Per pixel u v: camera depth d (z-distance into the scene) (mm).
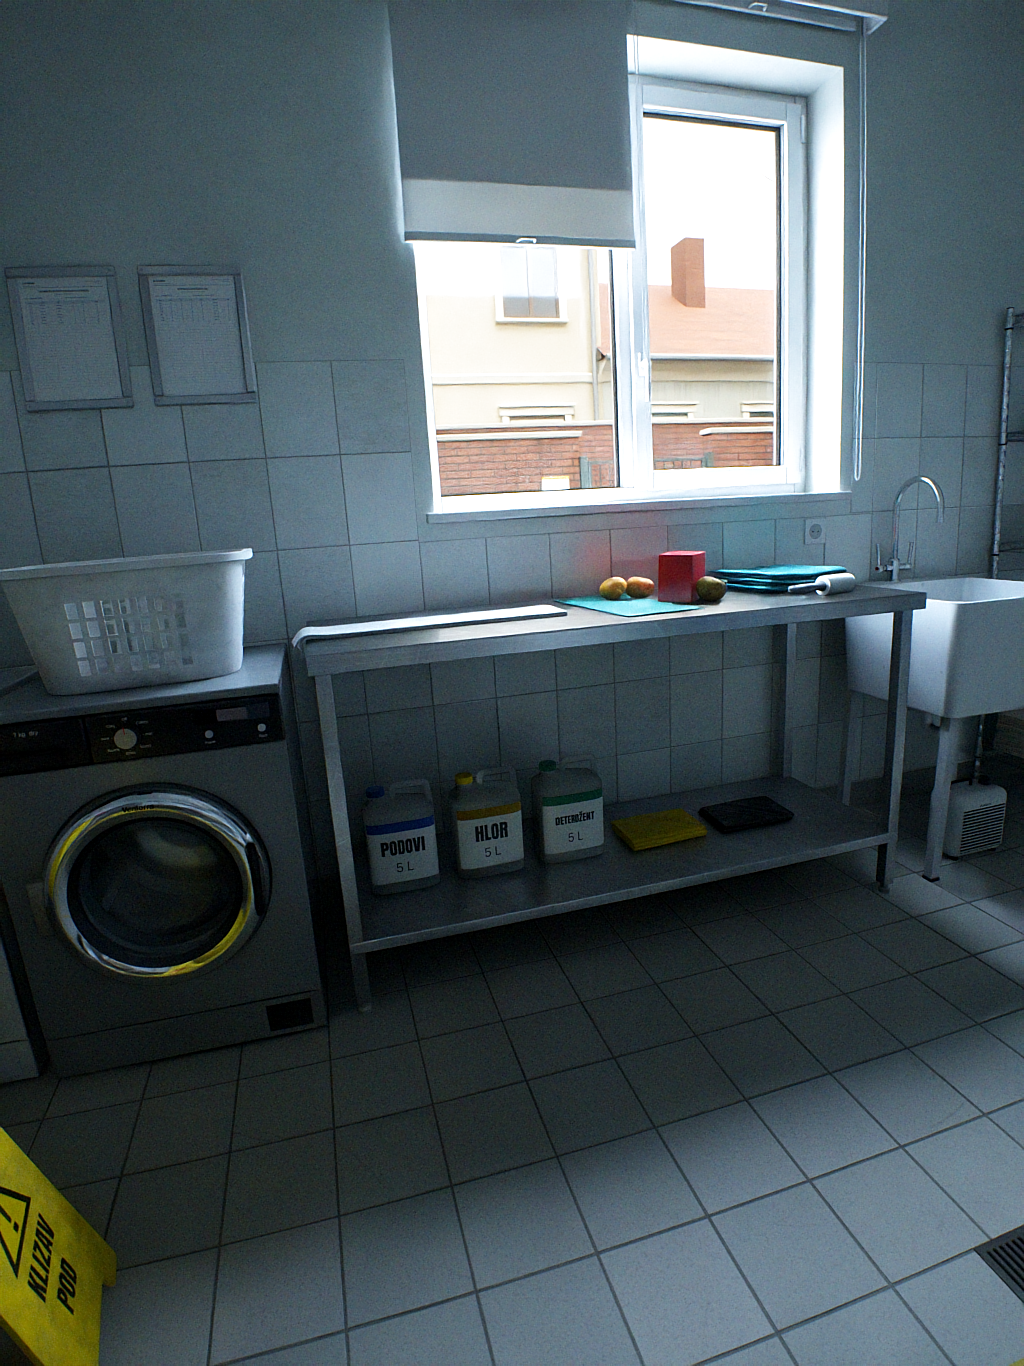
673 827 2112
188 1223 1196
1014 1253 1045
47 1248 962
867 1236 1102
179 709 1436
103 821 1398
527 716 2289
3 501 1785
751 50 2049
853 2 1999
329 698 1548
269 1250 1144
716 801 2363
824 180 2286
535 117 1918
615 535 2243
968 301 2417
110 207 1718
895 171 2248
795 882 2206
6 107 1614
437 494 2249
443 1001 1760
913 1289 1013
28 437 1772
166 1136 1385
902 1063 1455
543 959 1909
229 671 1600
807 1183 1205
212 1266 1119
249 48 1723
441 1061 1559
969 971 1724
